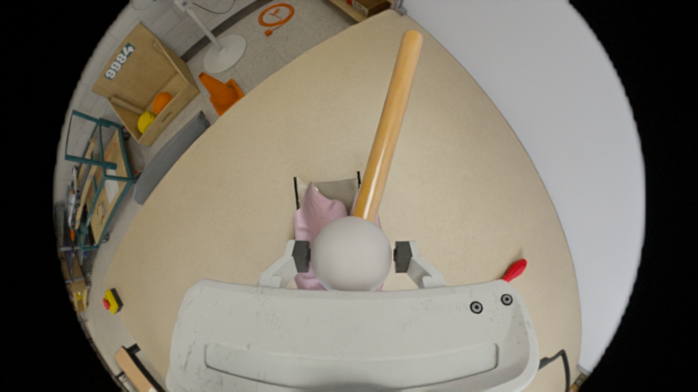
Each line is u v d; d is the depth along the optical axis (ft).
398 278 1.404
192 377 0.216
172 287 1.401
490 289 0.358
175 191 1.417
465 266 1.405
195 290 0.354
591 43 0.298
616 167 0.592
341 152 1.422
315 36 4.338
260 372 0.258
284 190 1.417
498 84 1.254
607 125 0.550
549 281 1.399
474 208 1.414
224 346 0.283
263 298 0.358
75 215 2.451
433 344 0.290
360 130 1.425
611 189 0.701
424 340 0.297
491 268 1.404
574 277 1.398
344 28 4.343
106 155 3.655
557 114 0.931
